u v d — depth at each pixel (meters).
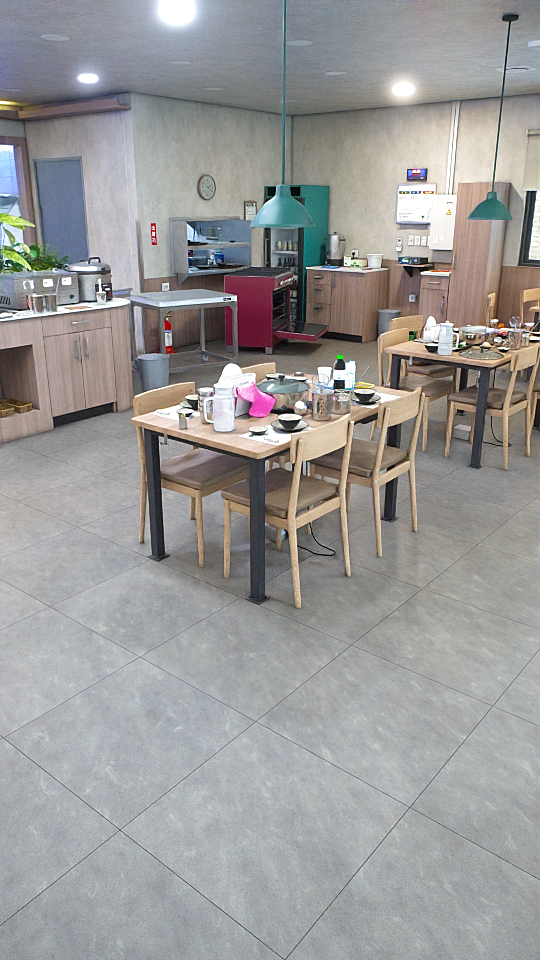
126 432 5.659
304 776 2.259
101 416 6.084
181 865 1.954
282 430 3.201
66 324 5.600
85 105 7.827
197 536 3.889
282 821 2.094
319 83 7.095
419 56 5.794
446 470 4.859
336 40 5.232
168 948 1.736
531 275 8.259
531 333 5.537
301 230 9.330
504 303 8.544
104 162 8.171
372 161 9.106
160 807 2.142
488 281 8.257
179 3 4.273
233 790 2.205
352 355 8.553
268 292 8.307
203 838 2.038
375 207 9.254
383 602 3.247
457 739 2.416
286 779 2.247
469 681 2.710
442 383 5.284
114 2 4.253
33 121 8.754
